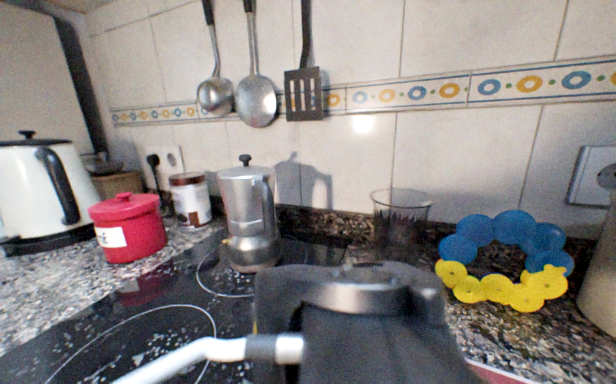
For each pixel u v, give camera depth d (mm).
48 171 409
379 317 87
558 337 238
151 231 418
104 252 399
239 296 304
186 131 594
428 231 409
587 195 314
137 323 266
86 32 651
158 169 668
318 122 447
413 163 399
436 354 58
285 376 107
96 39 634
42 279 364
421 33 345
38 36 570
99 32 622
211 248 430
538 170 334
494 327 252
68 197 428
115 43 609
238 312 277
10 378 210
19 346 242
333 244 429
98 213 367
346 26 382
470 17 318
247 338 98
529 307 267
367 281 97
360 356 60
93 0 562
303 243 437
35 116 575
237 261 348
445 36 334
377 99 393
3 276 375
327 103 429
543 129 320
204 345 96
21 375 213
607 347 226
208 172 604
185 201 501
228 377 205
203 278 343
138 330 257
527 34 301
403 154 401
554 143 320
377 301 87
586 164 306
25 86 557
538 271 254
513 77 317
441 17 330
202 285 328
